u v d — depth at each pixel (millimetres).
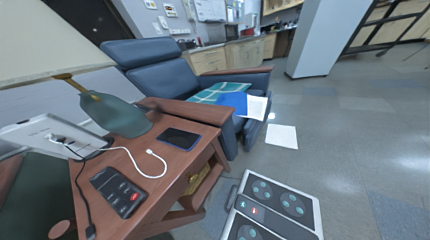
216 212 548
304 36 1393
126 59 644
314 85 1472
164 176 235
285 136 856
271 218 414
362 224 427
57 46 177
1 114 635
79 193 239
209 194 622
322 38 1302
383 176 535
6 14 144
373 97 1033
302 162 667
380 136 705
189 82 1020
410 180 504
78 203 222
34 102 708
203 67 1360
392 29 2087
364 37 2309
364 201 477
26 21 156
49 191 358
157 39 762
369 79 1319
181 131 348
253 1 2563
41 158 479
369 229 414
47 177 402
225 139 457
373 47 1865
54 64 175
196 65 1257
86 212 204
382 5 1947
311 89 1397
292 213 453
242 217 461
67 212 330
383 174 542
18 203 282
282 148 774
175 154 282
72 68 188
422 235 381
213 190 635
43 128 255
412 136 665
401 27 2029
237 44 1636
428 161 549
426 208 428
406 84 1097
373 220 429
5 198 282
